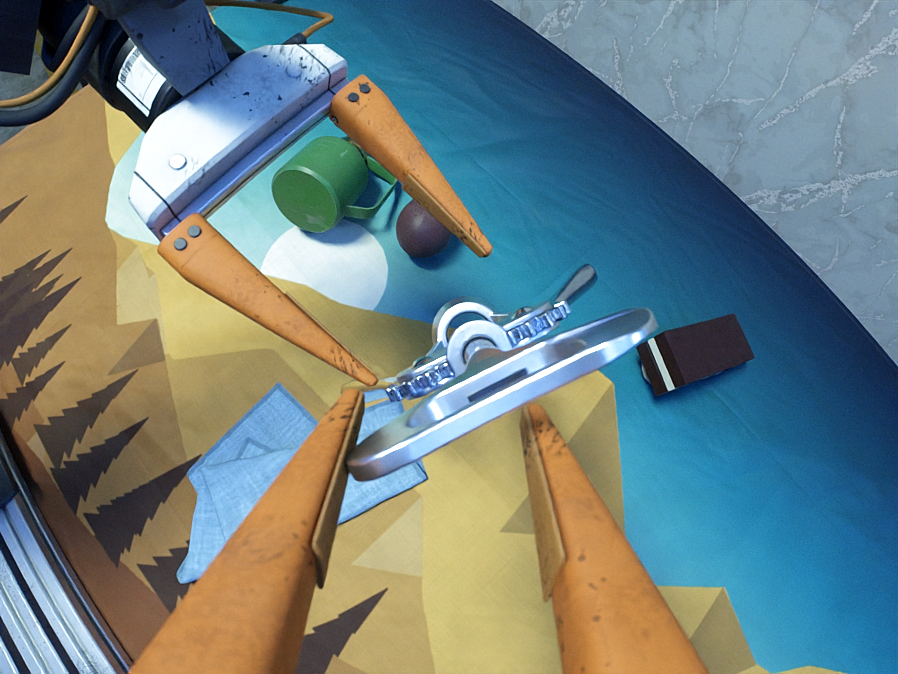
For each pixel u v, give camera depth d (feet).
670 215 1.802
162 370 1.459
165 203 0.490
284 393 1.463
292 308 0.545
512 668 1.236
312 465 0.279
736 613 1.313
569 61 2.060
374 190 1.741
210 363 1.480
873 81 1.142
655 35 1.665
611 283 1.678
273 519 0.235
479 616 1.284
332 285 1.602
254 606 0.186
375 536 1.343
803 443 1.521
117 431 1.379
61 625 1.078
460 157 1.819
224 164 0.535
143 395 1.426
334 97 0.596
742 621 1.304
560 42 2.056
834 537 1.407
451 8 2.137
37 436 1.343
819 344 1.660
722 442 1.506
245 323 1.535
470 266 1.661
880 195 1.343
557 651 1.259
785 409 1.560
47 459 1.322
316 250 1.642
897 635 1.290
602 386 1.546
